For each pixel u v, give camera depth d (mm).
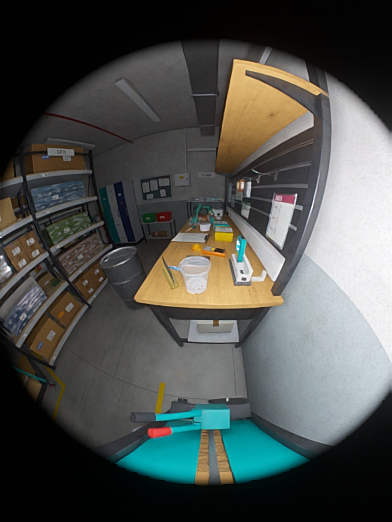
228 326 813
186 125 1500
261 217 593
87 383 403
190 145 1868
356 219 129
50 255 595
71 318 813
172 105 833
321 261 252
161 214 2573
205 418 207
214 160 2084
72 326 777
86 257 1178
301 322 307
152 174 2237
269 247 500
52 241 622
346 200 145
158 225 3054
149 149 1850
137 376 644
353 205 129
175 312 609
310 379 177
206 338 855
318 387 135
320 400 101
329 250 222
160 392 567
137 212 2783
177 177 2235
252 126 296
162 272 577
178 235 1024
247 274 482
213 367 794
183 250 784
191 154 2000
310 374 187
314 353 209
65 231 787
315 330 236
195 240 920
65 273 869
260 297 441
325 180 174
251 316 623
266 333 544
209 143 1842
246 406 292
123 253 1115
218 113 1116
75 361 516
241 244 509
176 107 898
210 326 803
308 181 213
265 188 506
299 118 164
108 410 288
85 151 1193
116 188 1992
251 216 753
